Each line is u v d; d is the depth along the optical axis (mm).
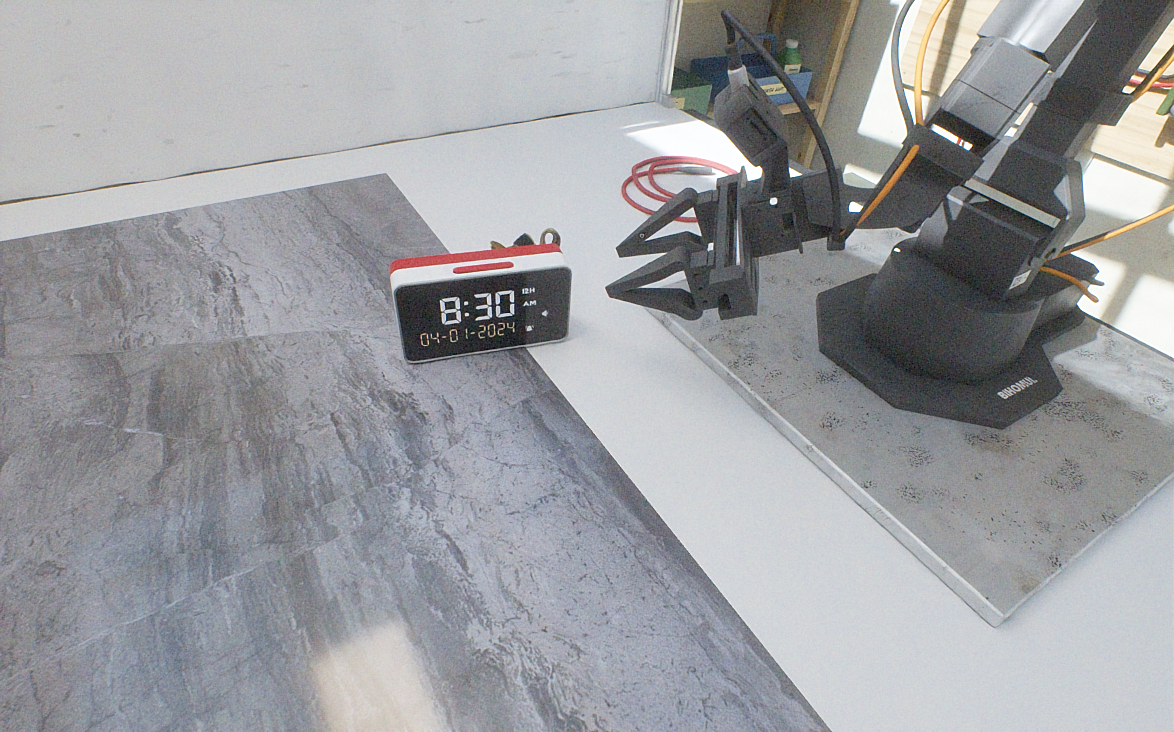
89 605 369
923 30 1931
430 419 498
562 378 547
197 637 358
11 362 522
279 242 688
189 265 645
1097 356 588
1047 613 401
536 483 455
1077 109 442
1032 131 468
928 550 416
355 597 382
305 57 799
